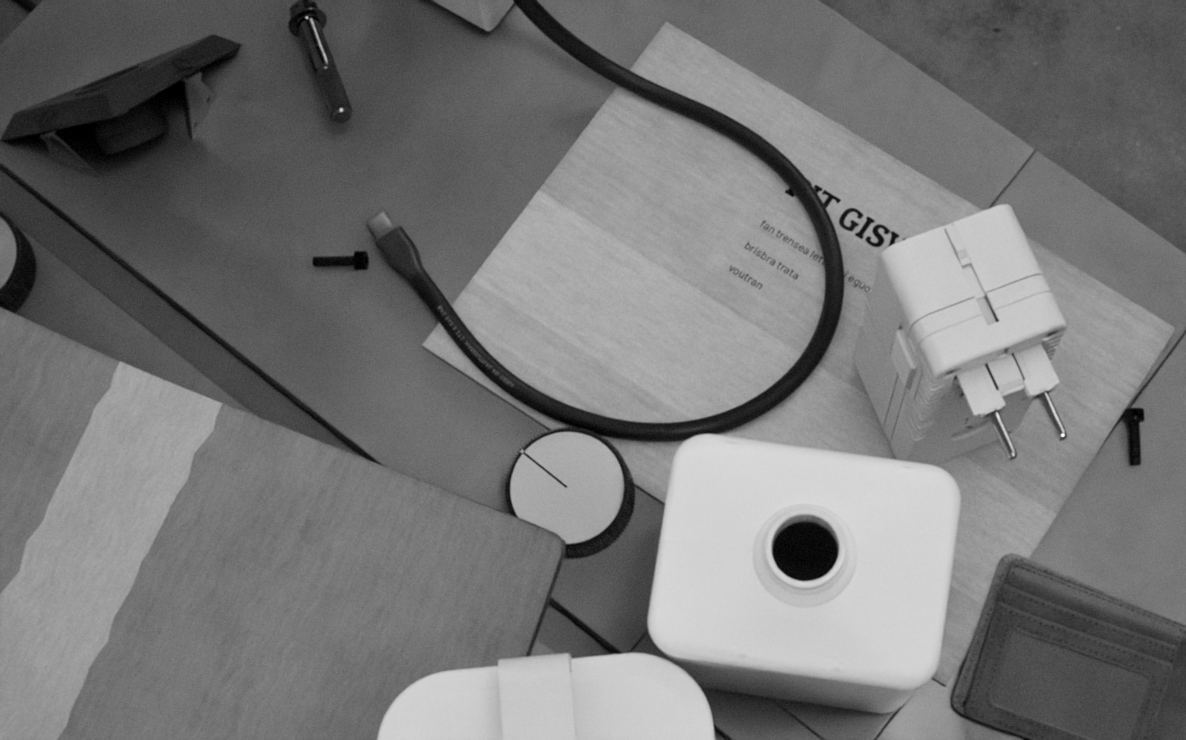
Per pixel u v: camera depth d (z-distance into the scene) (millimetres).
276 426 902
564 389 904
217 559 883
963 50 1764
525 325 913
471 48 959
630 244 923
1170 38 1761
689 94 943
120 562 886
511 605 863
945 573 693
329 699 862
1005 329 763
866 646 684
